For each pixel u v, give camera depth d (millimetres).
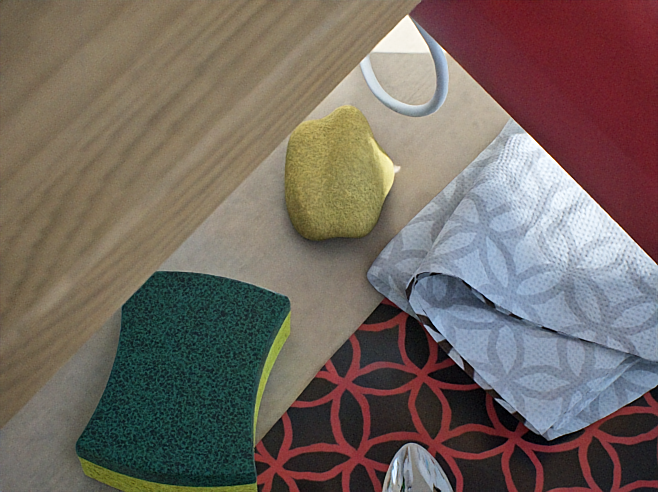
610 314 648
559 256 658
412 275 653
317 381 644
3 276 227
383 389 640
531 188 666
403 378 645
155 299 633
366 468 624
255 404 617
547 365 636
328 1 256
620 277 655
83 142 240
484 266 643
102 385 643
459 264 635
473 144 712
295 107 260
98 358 649
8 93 245
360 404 637
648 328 644
